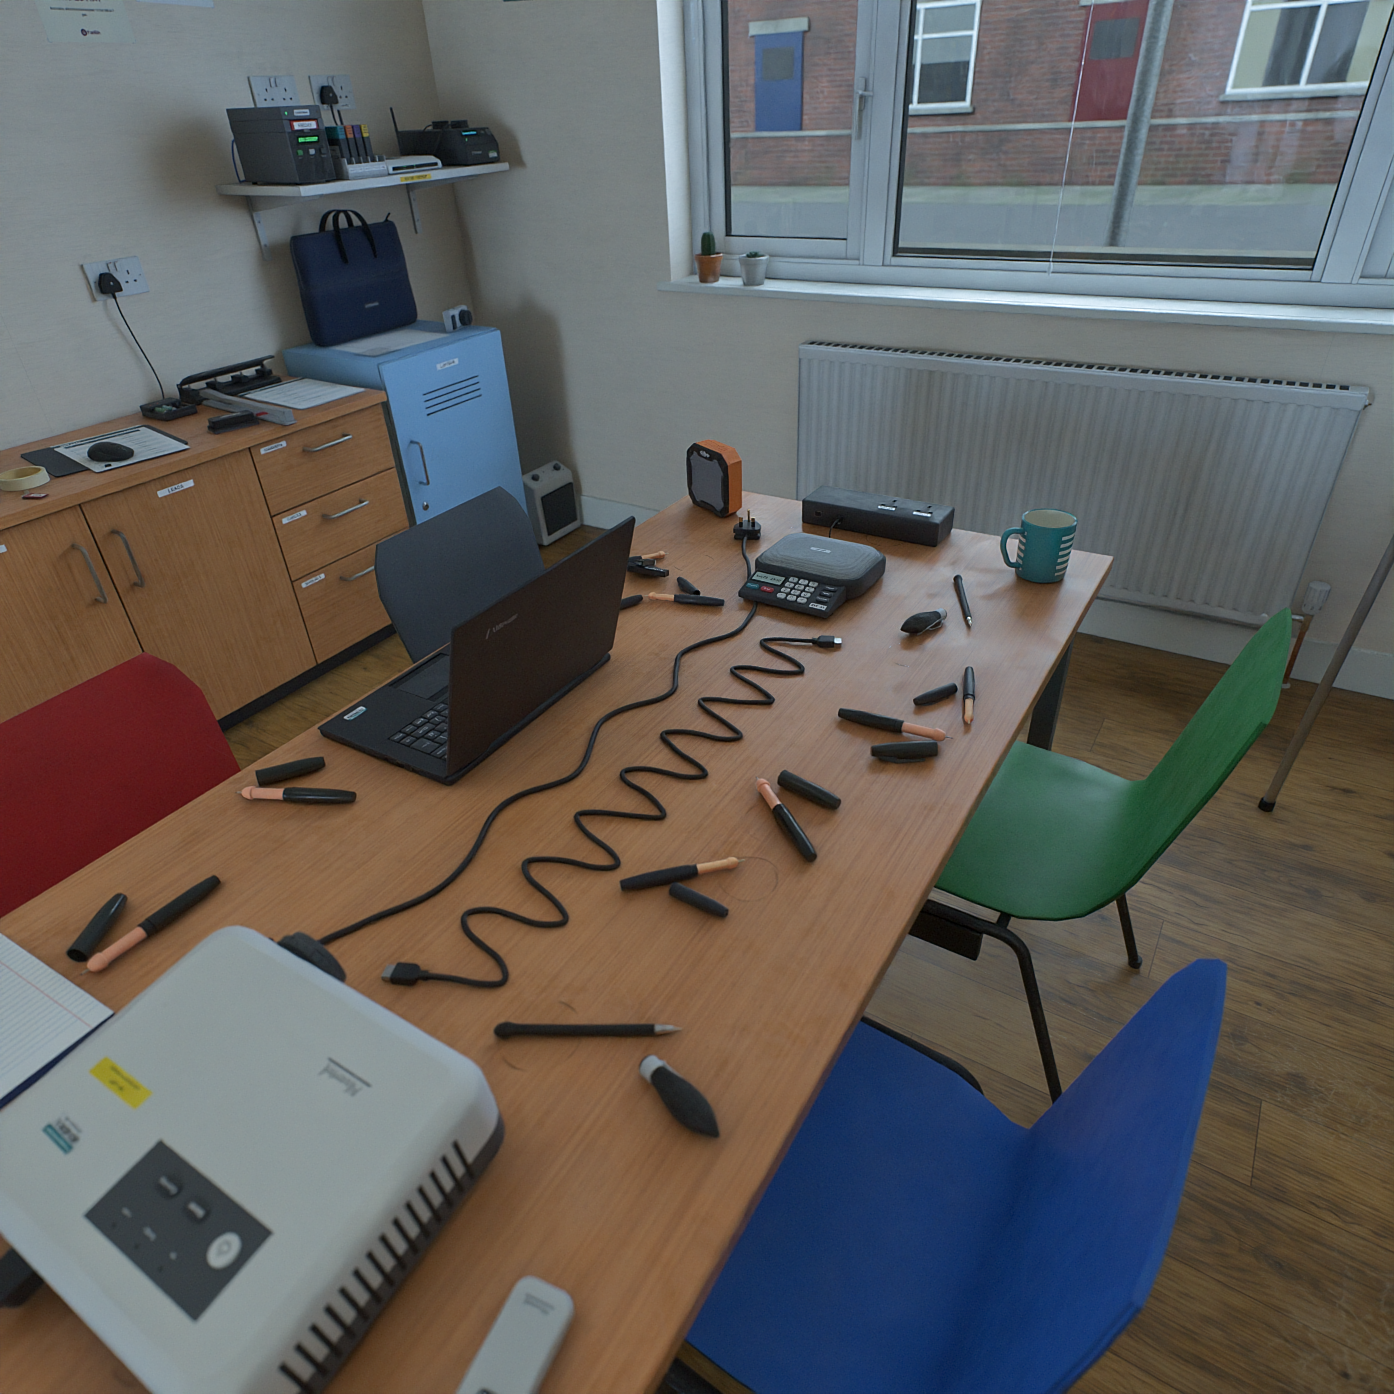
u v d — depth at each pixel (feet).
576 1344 1.984
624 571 4.023
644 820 3.390
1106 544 8.309
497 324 11.204
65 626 6.780
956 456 8.643
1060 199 7.519
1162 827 3.958
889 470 9.078
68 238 7.554
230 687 8.039
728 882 3.106
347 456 8.433
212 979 2.386
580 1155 2.332
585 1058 2.564
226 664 7.949
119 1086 2.174
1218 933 5.884
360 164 8.323
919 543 5.281
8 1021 2.738
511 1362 1.913
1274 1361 3.962
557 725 3.930
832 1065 2.574
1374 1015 5.343
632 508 11.395
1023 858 4.510
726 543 5.431
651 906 3.030
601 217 9.757
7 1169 2.047
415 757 3.708
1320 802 6.873
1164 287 7.764
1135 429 7.732
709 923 2.957
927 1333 2.798
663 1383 2.852
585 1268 2.109
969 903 6.183
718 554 5.307
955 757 3.622
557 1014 2.691
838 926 2.923
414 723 3.912
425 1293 2.082
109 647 7.083
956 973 5.706
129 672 4.105
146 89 7.755
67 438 7.682
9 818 3.734
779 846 3.242
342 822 3.460
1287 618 3.956
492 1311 2.045
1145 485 7.883
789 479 10.072
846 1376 2.738
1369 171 6.773
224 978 2.385
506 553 5.808
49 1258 1.897
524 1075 2.529
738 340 9.595
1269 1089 4.987
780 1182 3.226
